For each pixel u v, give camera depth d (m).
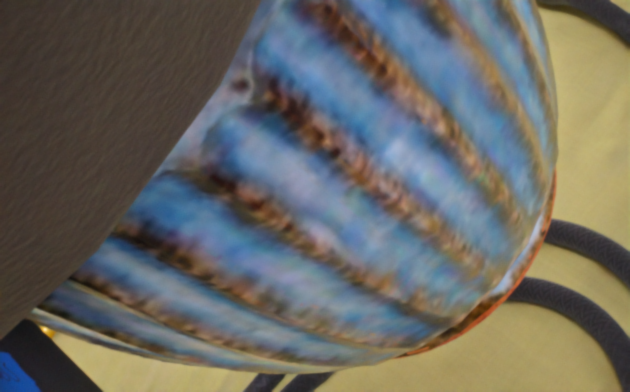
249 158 0.141
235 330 0.163
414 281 0.168
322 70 0.140
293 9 0.134
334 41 0.139
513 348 0.405
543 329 0.401
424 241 0.162
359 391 0.441
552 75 0.184
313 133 0.142
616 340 0.370
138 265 0.148
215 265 0.149
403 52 0.147
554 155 0.187
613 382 0.373
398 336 0.179
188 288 0.153
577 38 0.459
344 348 0.176
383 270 0.162
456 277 0.174
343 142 0.145
